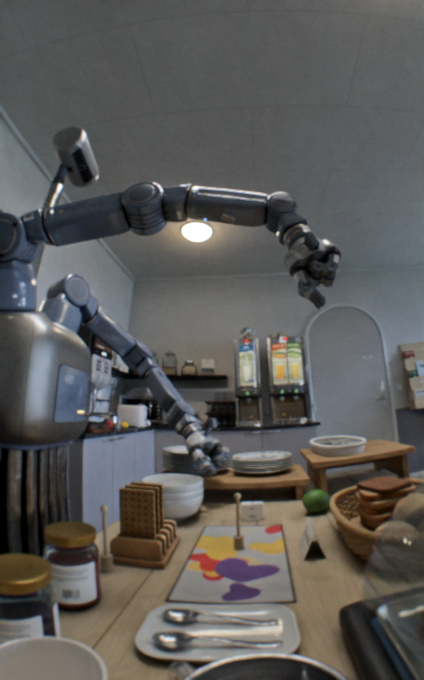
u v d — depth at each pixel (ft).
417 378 10.585
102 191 7.834
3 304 1.743
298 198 8.645
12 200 5.712
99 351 6.223
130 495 1.363
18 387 1.559
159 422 8.751
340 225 9.985
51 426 1.695
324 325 12.049
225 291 12.831
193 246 10.786
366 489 1.665
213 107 5.818
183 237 10.218
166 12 4.008
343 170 7.641
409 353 11.256
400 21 4.158
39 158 6.463
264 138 6.638
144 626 0.645
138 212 2.068
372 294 12.635
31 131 5.715
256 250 11.261
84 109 5.479
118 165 7.039
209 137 6.527
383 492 1.536
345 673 0.449
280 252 11.480
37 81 4.693
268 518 1.926
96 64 4.650
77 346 2.262
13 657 0.251
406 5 3.888
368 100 5.714
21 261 1.973
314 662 0.261
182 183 7.836
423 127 6.285
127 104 5.535
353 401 10.654
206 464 2.243
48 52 4.235
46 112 5.364
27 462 1.535
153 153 6.813
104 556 1.070
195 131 6.344
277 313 12.362
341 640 0.598
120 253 10.960
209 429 2.552
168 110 5.787
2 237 1.805
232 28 4.364
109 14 3.881
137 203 2.053
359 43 4.603
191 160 7.122
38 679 0.246
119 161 6.924
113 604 0.779
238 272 12.878
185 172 7.477
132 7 3.847
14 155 5.685
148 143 6.525
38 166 6.549
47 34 3.938
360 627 0.563
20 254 1.902
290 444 8.414
